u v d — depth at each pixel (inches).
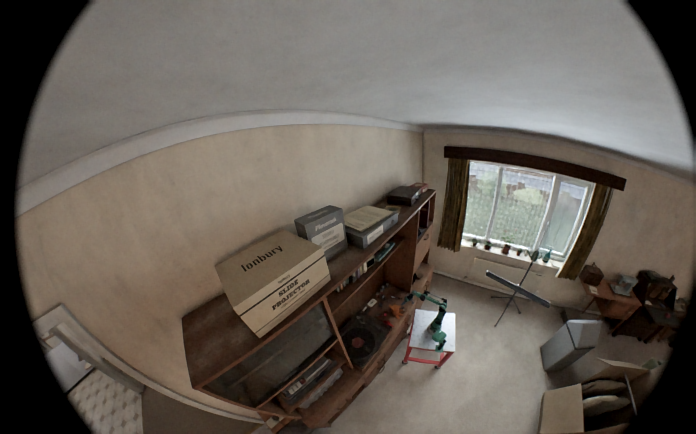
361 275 42.95
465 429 22.44
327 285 24.62
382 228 36.85
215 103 12.58
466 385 39.99
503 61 7.62
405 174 73.09
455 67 11.39
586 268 34.77
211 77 7.67
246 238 25.70
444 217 88.56
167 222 14.54
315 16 5.18
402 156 67.64
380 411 38.18
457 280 100.54
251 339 15.22
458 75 13.14
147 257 11.87
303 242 24.64
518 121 29.70
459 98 21.95
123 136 5.98
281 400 22.74
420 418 32.47
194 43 3.53
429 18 5.26
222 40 4.54
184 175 15.79
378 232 35.86
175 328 14.31
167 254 14.65
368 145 48.04
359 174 47.37
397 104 29.58
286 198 31.00
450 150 70.43
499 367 41.02
